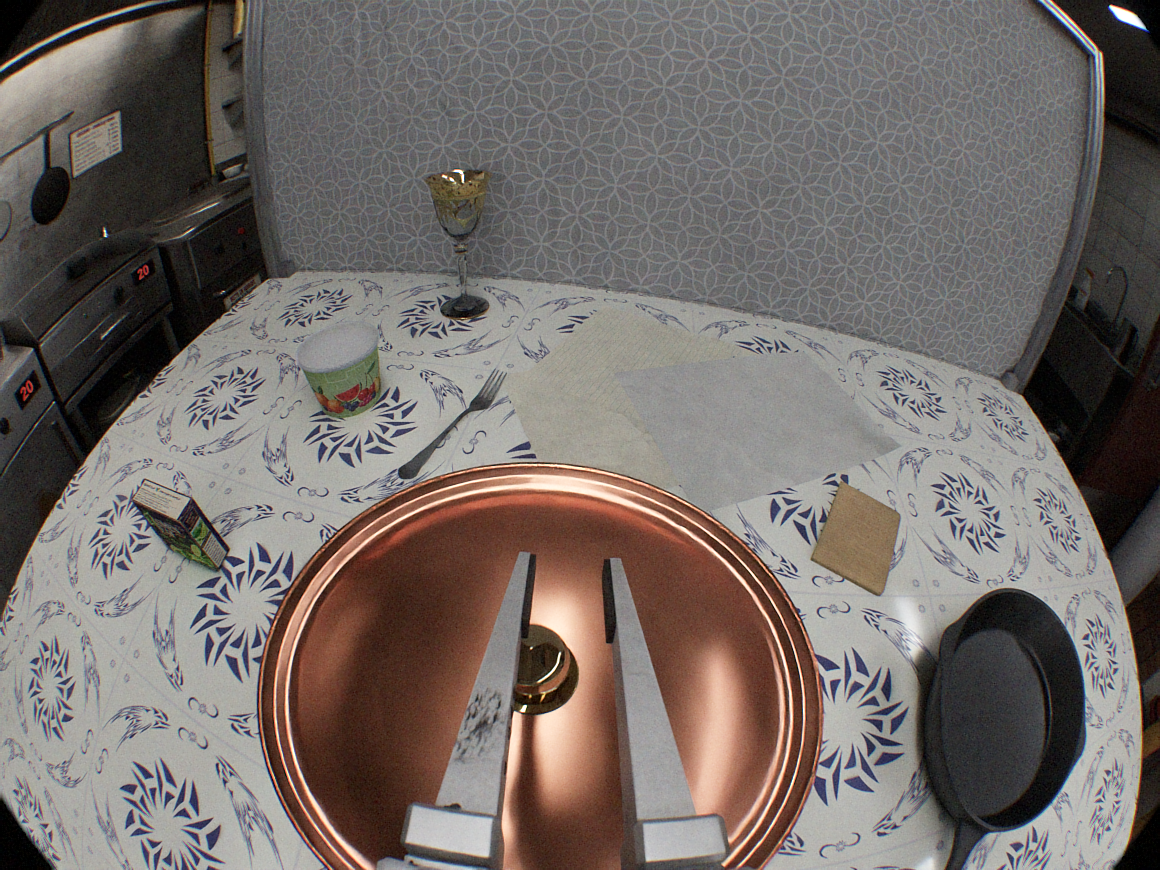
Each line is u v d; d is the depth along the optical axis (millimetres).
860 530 385
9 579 346
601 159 582
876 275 607
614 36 457
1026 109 321
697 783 157
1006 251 501
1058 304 493
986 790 167
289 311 642
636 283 701
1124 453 862
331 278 732
